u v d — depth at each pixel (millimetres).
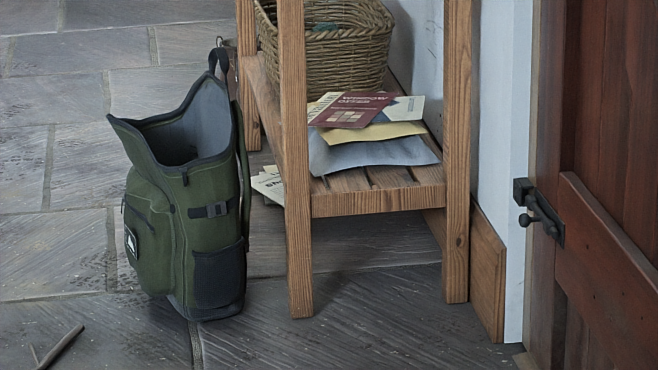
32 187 3161
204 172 2404
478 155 2508
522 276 2384
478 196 2533
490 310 2428
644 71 1747
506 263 2374
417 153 2568
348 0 3157
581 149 2090
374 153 2553
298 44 2342
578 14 2046
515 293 2394
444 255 2550
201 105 2616
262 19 2915
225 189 2424
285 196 2457
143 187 2518
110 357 2427
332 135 2531
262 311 2572
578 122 2094
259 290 2653
